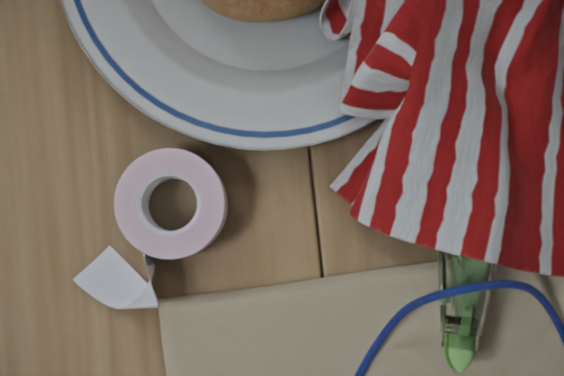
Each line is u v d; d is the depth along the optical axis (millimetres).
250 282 446
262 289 444
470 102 414
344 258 446
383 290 444
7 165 449
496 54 431
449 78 409
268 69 444
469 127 417
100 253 447
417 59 403
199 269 446
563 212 443
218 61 444
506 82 434
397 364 443
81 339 445
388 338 444
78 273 447
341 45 444
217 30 446
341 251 446
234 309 442
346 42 444
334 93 434
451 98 409
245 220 447
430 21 403
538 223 436
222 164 448
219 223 423
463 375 443
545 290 443
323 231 447
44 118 449
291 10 422
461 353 417
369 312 444
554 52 436
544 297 432
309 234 447
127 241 447
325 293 444
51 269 447
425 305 444
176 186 448
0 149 449
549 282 443
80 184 448
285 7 418
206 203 423
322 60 443
